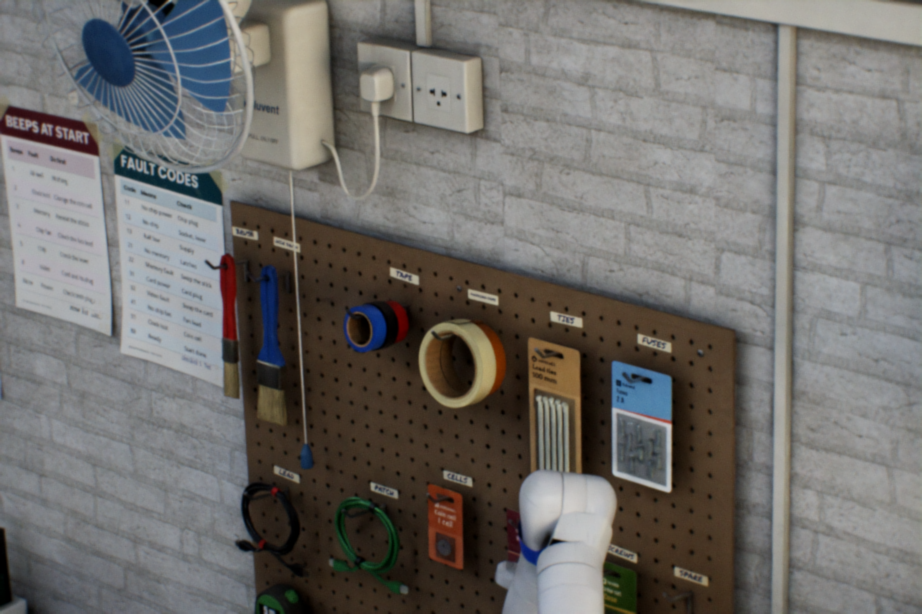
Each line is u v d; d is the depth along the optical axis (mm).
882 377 2569
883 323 2550
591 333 2797
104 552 3588
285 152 2979
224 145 3165
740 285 2662
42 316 3531
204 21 2740
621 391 2757
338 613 3234
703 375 2703
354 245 3020
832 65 2504
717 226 2661
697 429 2730
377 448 3094
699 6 2569
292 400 3178
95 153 3346
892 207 2503
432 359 2910
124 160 3308
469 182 2891
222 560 3405
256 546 3311
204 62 2758
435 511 3016
